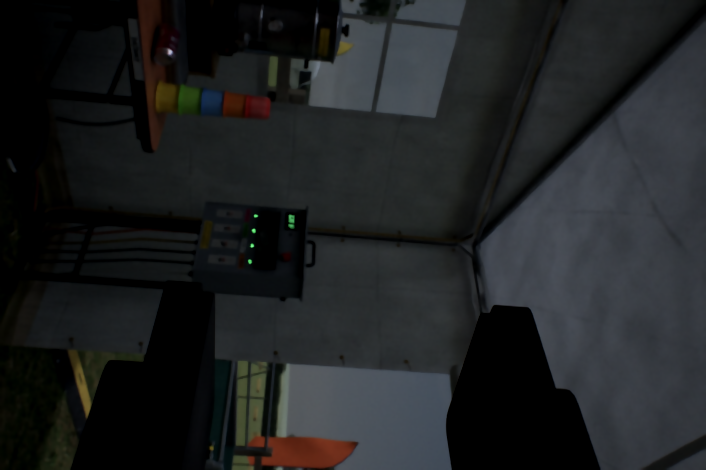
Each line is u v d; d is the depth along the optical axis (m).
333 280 3.428
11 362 3.164
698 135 2.643
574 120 3.180
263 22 2.311
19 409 3.324
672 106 2.824
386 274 3.497
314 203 3.498
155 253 3.405
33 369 3.471
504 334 0.105
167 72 2.291
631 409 2.467
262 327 3.190
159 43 2.038
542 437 0.090
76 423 4.290
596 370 2.682
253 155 3.270
